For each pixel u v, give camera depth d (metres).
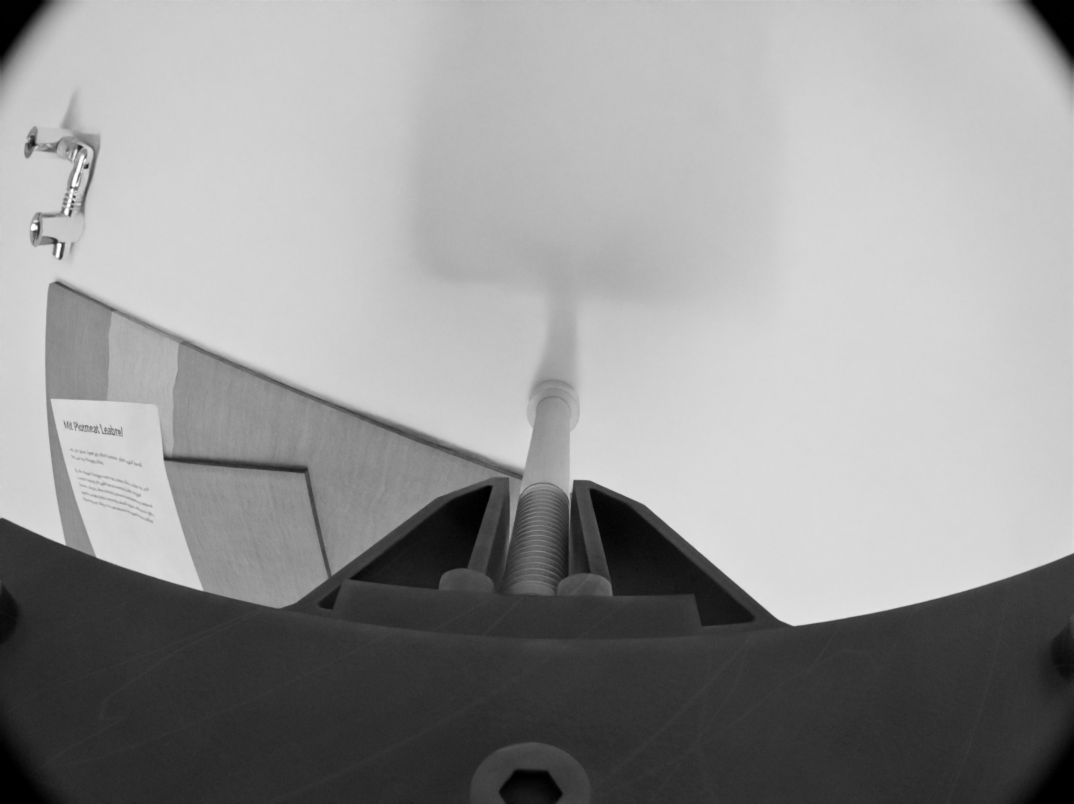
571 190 0.141
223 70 0.130
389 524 0.174
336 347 0.159
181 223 0.148
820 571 0.174
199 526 0.179
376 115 0.136
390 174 0.142
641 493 0.168
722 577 0.065
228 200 0.146
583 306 0.151
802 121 0.127
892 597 0.178
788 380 0.153
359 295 0.154
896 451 0.157
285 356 0.161
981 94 0.110
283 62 0.130
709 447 0.162
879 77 0.117
